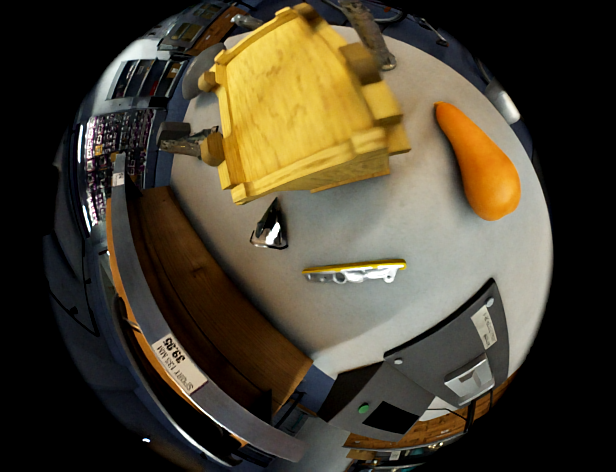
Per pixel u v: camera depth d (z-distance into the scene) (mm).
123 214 140
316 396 1843
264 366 230
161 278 238
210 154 74
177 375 77
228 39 146
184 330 203
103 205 1883
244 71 68
